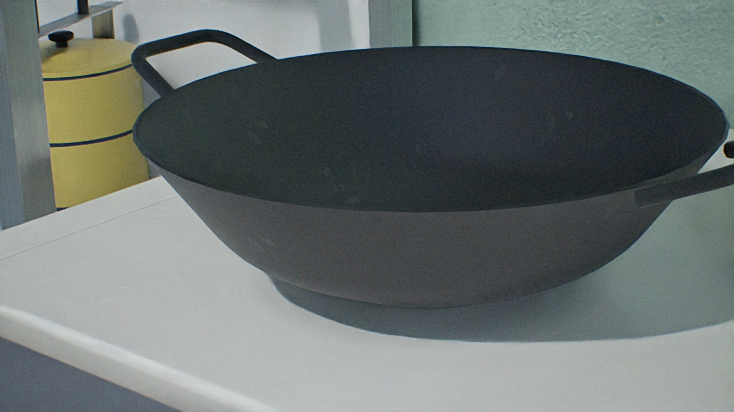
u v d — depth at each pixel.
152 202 0.811
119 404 0.580
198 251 0.735
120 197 0.820
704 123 0.672
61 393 0.591
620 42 1.009
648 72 0.737
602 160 0.735
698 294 0.667
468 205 0.753
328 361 0.608
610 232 0.589
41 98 0.843
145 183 0.844
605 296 0.668
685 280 0.684
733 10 0.947
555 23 1.040
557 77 0.775
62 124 1.161
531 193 0.747
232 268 0.712
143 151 0.623
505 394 0.575
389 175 0.773
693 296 0.665
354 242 0.565
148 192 0.828
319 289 0.611
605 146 0.738
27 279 0.704
